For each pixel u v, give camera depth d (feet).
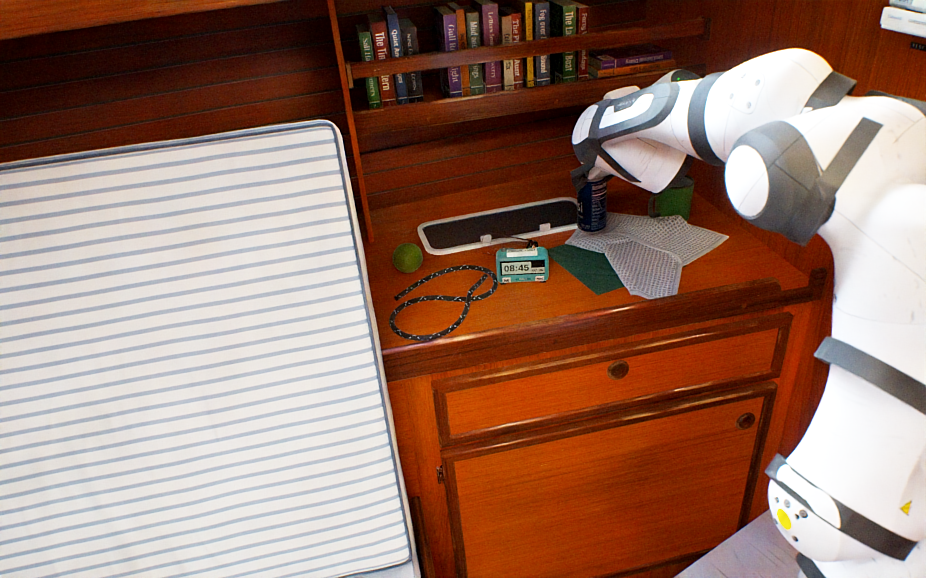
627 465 4.521
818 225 1.970
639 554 5.070
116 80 4.629
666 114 2.676
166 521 3.156
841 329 2.031
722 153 2.545
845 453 2.017
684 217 4.882
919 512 2.001
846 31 3.514
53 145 4.625
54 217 2.863
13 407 2.956
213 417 3.104
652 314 3.868
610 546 4.943
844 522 1.970
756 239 4.631
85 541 3.109
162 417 3.070
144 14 3.174
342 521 3.305
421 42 5.199
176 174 2.925
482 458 4.198
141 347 3.008
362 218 5.430
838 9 3.542
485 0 4.712
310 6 4.874
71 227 2.876
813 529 2.018
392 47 4.470
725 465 4.741
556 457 4.335
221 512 3.199
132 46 4.599
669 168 3.245
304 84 5.053
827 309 4.045
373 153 5.397
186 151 2.934
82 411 3.009
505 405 4.011
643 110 2.792
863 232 1.897
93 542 3.116
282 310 3.087
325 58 5.031
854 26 3.455
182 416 3.083
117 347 2.989
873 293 1.894
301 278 3.079
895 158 1.981
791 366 4.424
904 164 1.993
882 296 1.877
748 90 2.276
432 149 5.536
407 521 3.431
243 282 3.037
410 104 4.587
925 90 3.104
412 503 4.270
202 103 4.879
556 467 4.383
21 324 2.902
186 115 4.873
